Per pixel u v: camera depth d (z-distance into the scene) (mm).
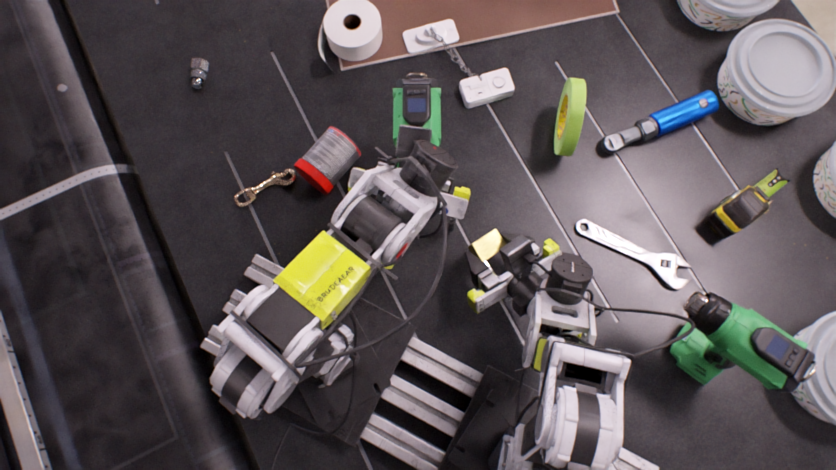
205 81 1143
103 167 1110
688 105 1064
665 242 1048
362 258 637
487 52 1151
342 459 963
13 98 1139
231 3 1187
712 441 962
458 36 1152
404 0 1179
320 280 614
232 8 1184
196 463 965
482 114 1117
